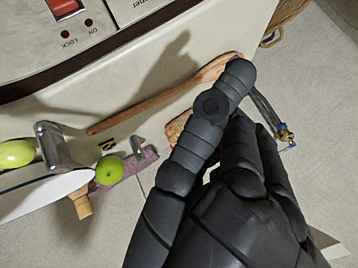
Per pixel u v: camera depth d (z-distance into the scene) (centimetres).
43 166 29.2
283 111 81.8
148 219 7.2
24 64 22.1
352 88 81.3
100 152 42.4
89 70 20.7
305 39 87.8
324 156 76.6
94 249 77.3
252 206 6.2
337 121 79.0
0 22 23.2
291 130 79.8
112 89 25.0
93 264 76.3
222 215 6.2
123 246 76.4
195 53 27.5
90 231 78.8
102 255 76.5
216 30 25.5
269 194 7.2
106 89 24.3
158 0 22.4
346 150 76.5
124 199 80.2
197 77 31.4
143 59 22.9
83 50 21.2
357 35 84.0
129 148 50.6
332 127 78.7
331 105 80.6
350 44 85.3
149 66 24.7
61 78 20.5
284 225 6.5
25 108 20.8
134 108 30.7
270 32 81.2
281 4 81.4
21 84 20.7
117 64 21.5
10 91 20.6
